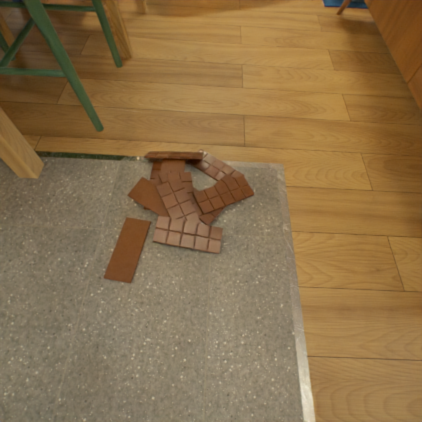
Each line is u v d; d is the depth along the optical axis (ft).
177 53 3.860
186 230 2.363
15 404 1.799
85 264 2.286
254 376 1.939
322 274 2.337
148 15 4.342
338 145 3.106
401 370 2.001
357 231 2.561
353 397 1.904
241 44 4.049
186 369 1.942
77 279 2.222
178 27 4.205
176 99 3.371
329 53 4.037
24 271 2.235
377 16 3.168
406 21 2.679
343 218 2.625
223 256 2.377
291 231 2.527
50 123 3.073
